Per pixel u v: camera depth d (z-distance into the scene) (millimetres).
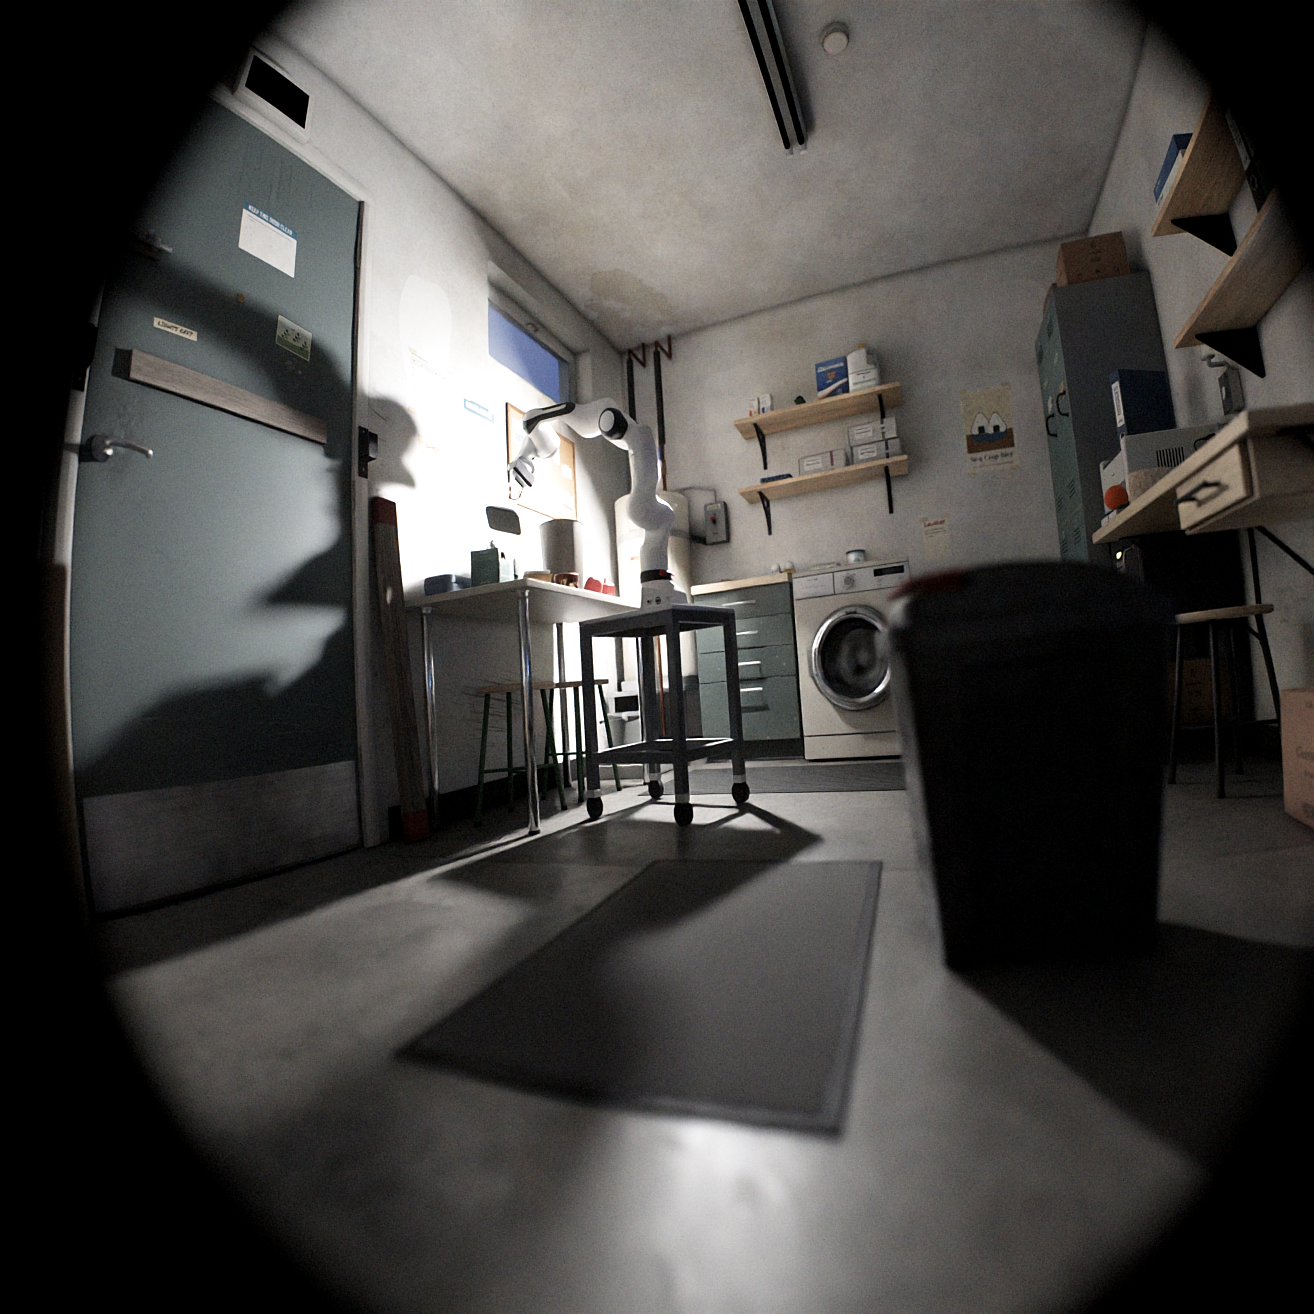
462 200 2678
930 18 1995
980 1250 407
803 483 3541
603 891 1387
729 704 2265
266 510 1732
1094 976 778
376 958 1065
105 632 1268
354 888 1515
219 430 1591
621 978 935
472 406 2690
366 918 1284
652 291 3571
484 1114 629
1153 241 2360
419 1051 749
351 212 2067
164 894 1349
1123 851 828
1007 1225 425
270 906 1372
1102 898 836
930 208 3025
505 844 1923
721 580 3801
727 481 3921
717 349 3971
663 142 2520
